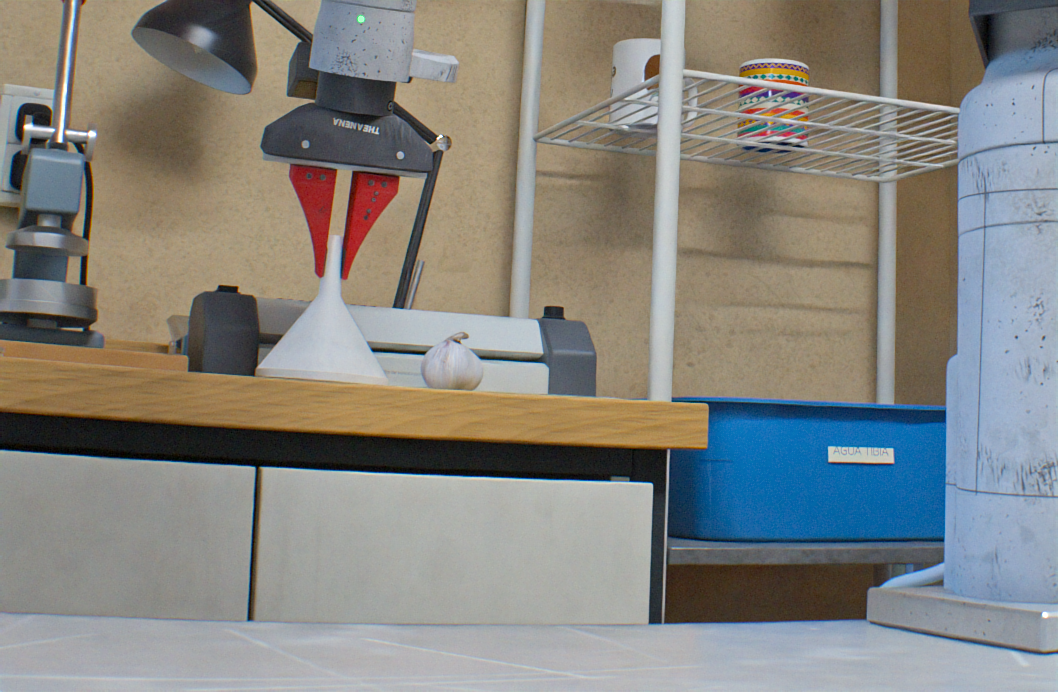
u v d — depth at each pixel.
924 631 0.606
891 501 1.587
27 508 1.026
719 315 1.972
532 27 1.869
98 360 1.199
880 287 2.014
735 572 1.915
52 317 1.249
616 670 0.479
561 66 1.943
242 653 0.467
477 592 1.150
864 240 2.080
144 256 1.689
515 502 1.175
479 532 1.159
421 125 1.708
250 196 1.751
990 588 0.594
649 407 1.224
